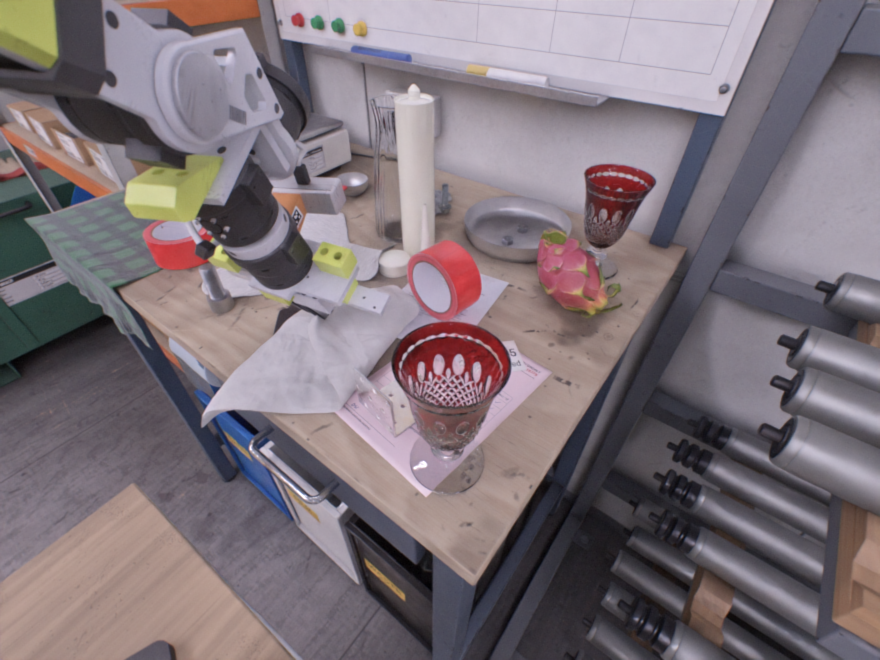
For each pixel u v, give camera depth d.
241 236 0.321
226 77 0.253
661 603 0.848
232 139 0.295
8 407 1.608
